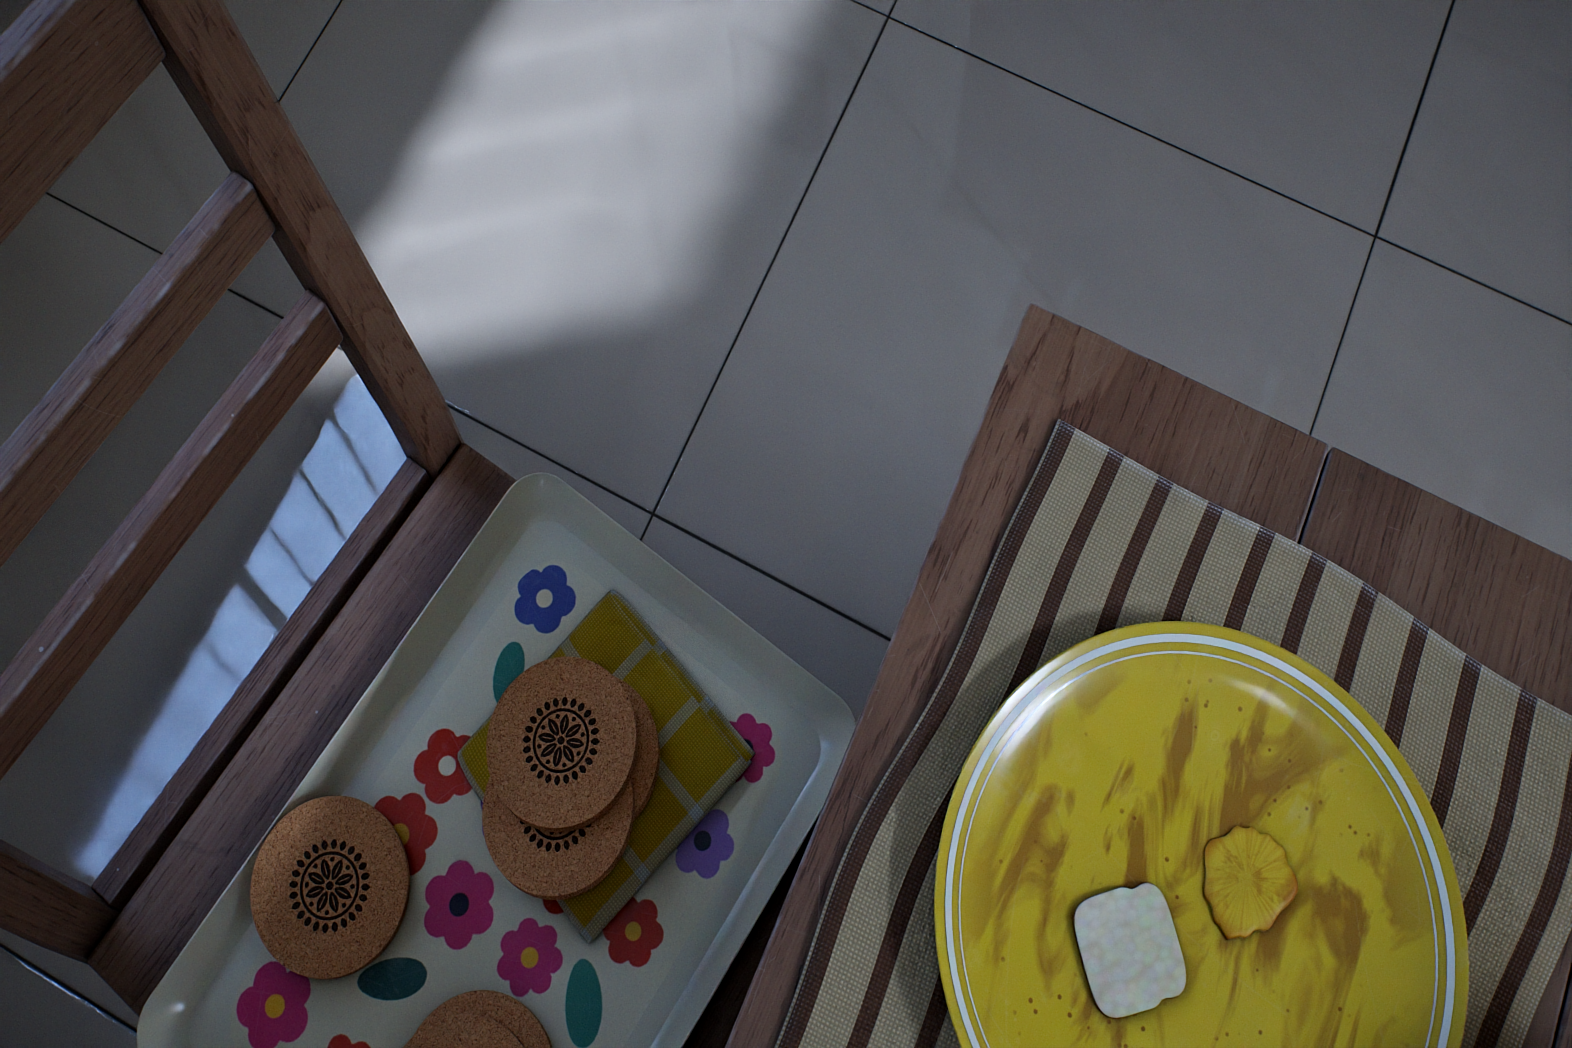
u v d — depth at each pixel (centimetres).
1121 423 77.7
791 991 68.6
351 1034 96.8
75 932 96.8
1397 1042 66.4
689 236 168.6
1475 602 74.4
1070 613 74.0
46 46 69.5
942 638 74.0
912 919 69.3
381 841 99.1
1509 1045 67.3
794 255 167.7
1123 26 177.4
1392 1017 66.9
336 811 99.3
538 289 166.5
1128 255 167.3
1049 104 174.0
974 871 68.8
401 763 102.5
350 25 178.3
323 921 97.5
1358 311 164.8
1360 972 67.8
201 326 165.3
